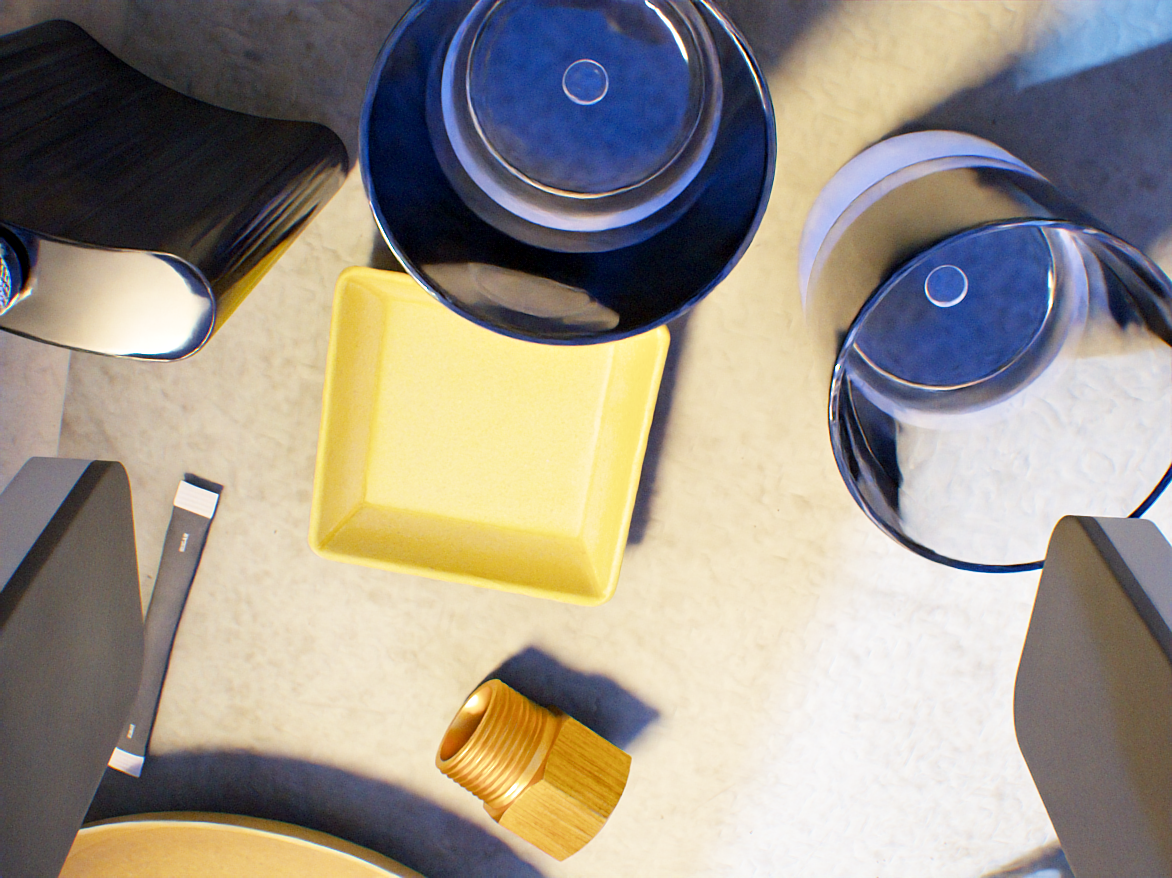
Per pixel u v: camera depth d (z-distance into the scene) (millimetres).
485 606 414
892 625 414
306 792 445
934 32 341
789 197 360
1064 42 340
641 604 412
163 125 322
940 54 343
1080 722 102
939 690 423
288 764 441
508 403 380
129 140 304
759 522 400
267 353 381
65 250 244
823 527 400
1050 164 354
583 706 428
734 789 441
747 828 447
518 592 388
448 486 391
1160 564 100
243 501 401
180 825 415
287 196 302
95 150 290
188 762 442
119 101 323
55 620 91
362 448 385
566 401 380
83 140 292
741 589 409
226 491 399
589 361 375
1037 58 342
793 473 393
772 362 379
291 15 342
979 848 450
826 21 340
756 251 366
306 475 397
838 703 426
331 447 373
